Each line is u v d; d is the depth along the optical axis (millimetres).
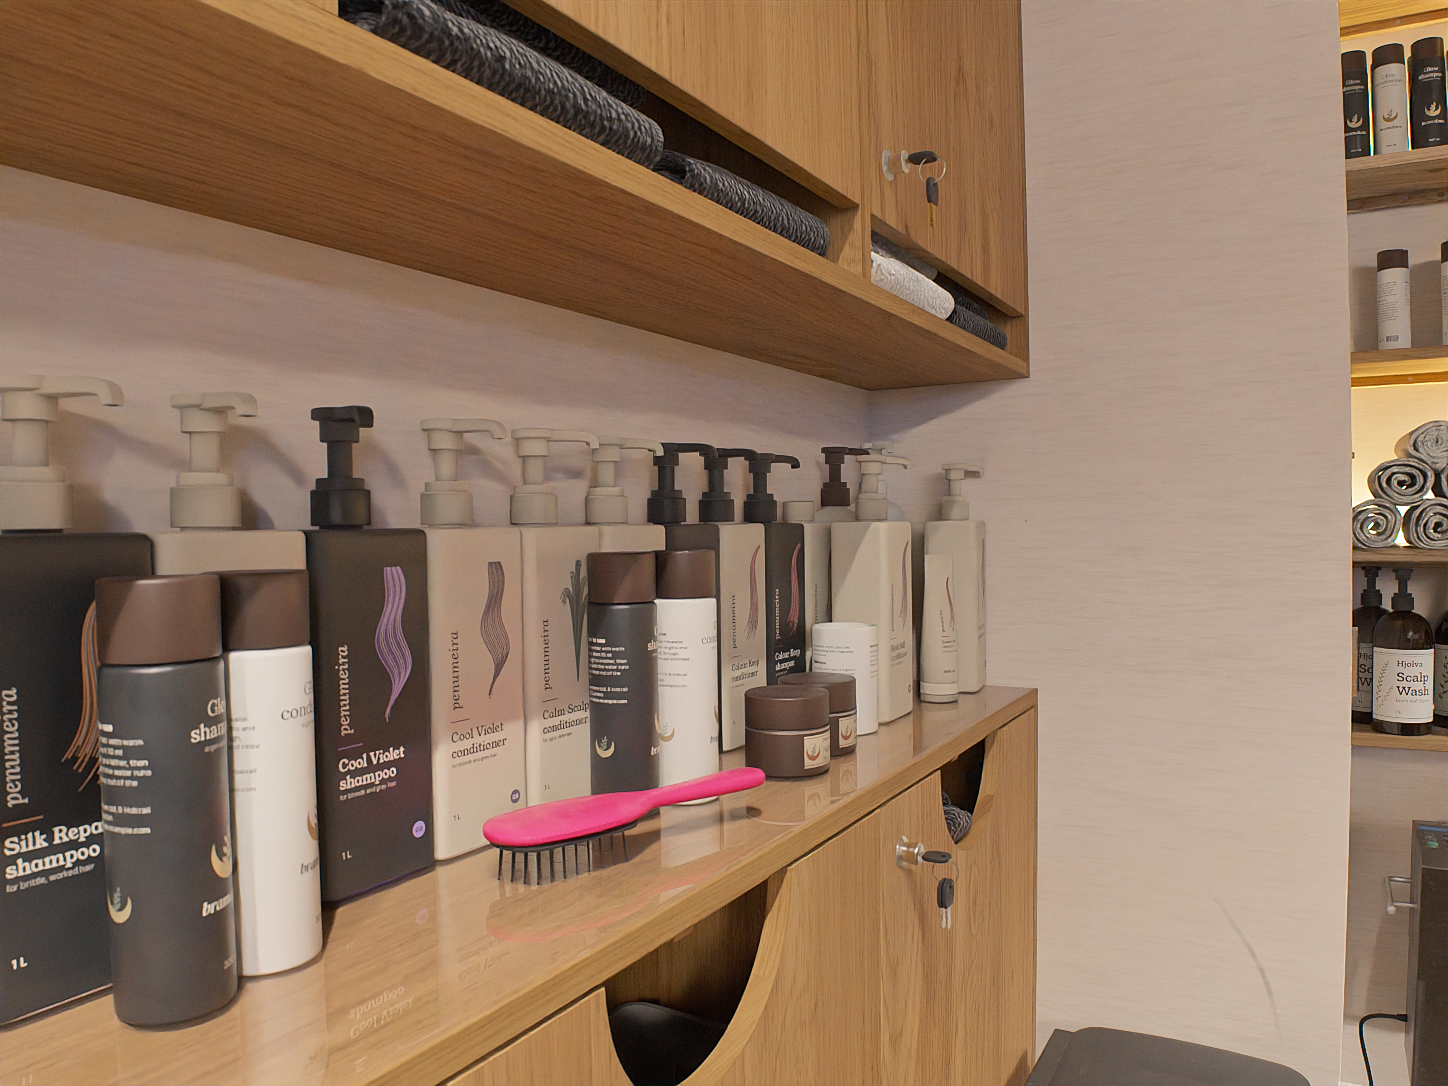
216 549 504
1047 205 1273
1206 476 1185
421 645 621
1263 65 1138
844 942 775
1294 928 1144
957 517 1275
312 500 597
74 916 441
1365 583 1856
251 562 521
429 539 634
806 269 735
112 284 524
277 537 535
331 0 380
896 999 870
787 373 1195
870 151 841
